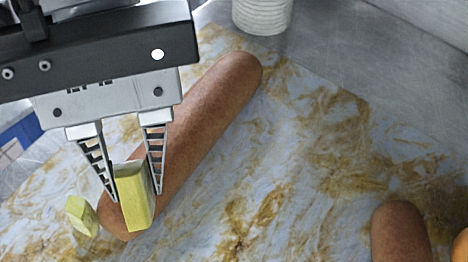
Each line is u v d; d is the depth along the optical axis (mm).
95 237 469
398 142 560
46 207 488
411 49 678
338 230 483
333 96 605
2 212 480
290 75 627
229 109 537
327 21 709
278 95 603
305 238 477
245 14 661
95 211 468
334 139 560
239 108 559
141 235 473
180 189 510
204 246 469
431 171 534
